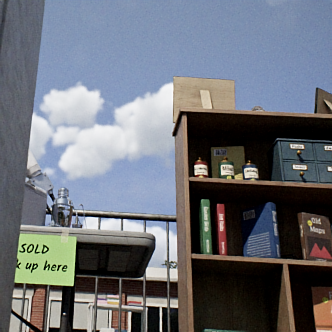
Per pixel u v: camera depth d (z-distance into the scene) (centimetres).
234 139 278.0
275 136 272.8
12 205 62.4
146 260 211.8
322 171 244.4
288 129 265.1
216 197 258.8
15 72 59.9
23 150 69.5
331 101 271.4
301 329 237.0
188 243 229.0
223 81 278.5
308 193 246.3
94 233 194.2
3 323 60.0
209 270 244.9
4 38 52.2
